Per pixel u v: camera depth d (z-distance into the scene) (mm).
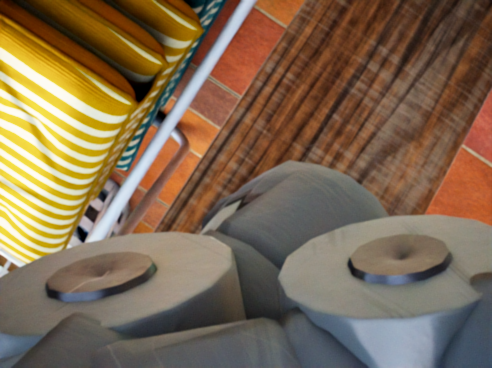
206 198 739
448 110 803
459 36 825
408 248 89
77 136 1611
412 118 794
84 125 1586
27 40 1543
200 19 1742
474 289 84
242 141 757
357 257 89
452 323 82
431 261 87
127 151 2060
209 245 98
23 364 81
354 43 801
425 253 88
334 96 784
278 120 768
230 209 112
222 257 95
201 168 745
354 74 793
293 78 780
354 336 83
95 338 85
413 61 808
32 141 1682
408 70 805
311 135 771
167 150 2409
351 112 784
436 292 84
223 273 92
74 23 1585
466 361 81
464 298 83
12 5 1559
